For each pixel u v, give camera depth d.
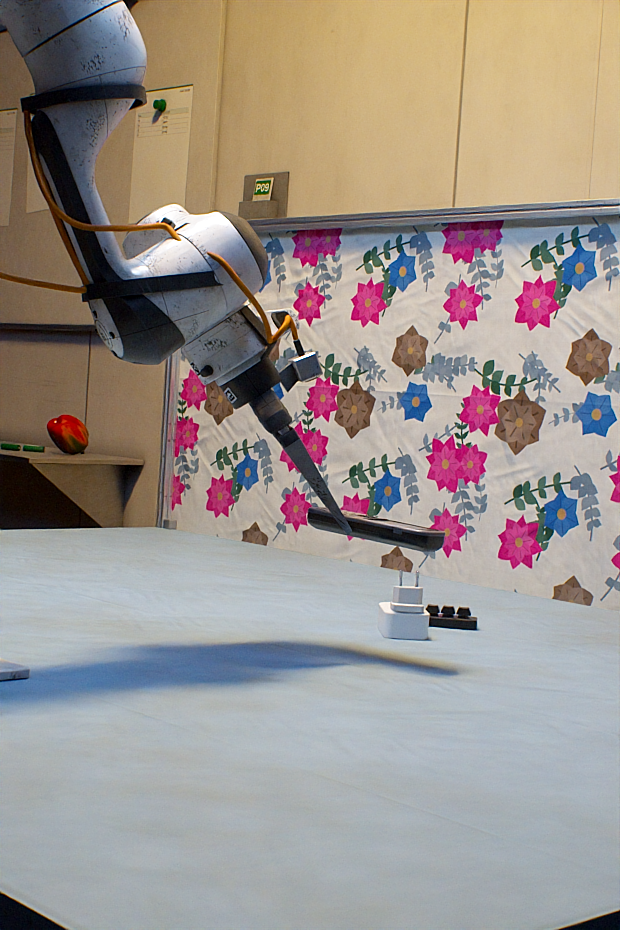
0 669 1.361
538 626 1.904
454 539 2.318
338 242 2.519
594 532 2.123
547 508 2.186
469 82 2.689
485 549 2.272
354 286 2.489
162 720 1.246
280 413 1.533
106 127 1.419
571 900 0.861
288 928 0.787
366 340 2.467
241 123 3.170
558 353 2.175
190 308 1.449
